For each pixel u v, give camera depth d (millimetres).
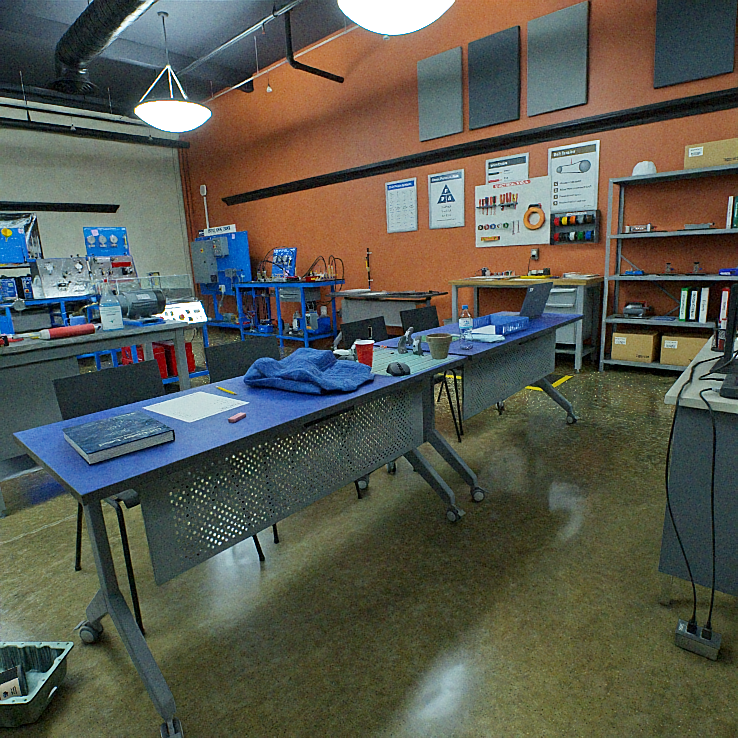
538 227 5073
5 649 1365
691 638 1348
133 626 1232
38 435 1294
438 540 1999
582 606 1572
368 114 6310
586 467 2590
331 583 1762
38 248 7907
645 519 2057
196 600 1700
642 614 1517
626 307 4490
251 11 5723
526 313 2976
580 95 4537
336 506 2322
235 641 1502
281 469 1491
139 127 8901
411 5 3350
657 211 4357
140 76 7449
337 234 7132
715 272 4153
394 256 6507
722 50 3753
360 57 6206
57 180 7995
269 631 1539
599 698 1234
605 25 4309
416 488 2463
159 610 1654
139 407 1519
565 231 4946
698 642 1338
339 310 7362
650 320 4249
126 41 6201
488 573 1771
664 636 1422
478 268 5706
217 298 9728
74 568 1910
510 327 2532
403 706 1250
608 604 1573
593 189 4679
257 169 8067
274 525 2034
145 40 6267
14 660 1375
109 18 4384
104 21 4444
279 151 7612
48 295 5729
